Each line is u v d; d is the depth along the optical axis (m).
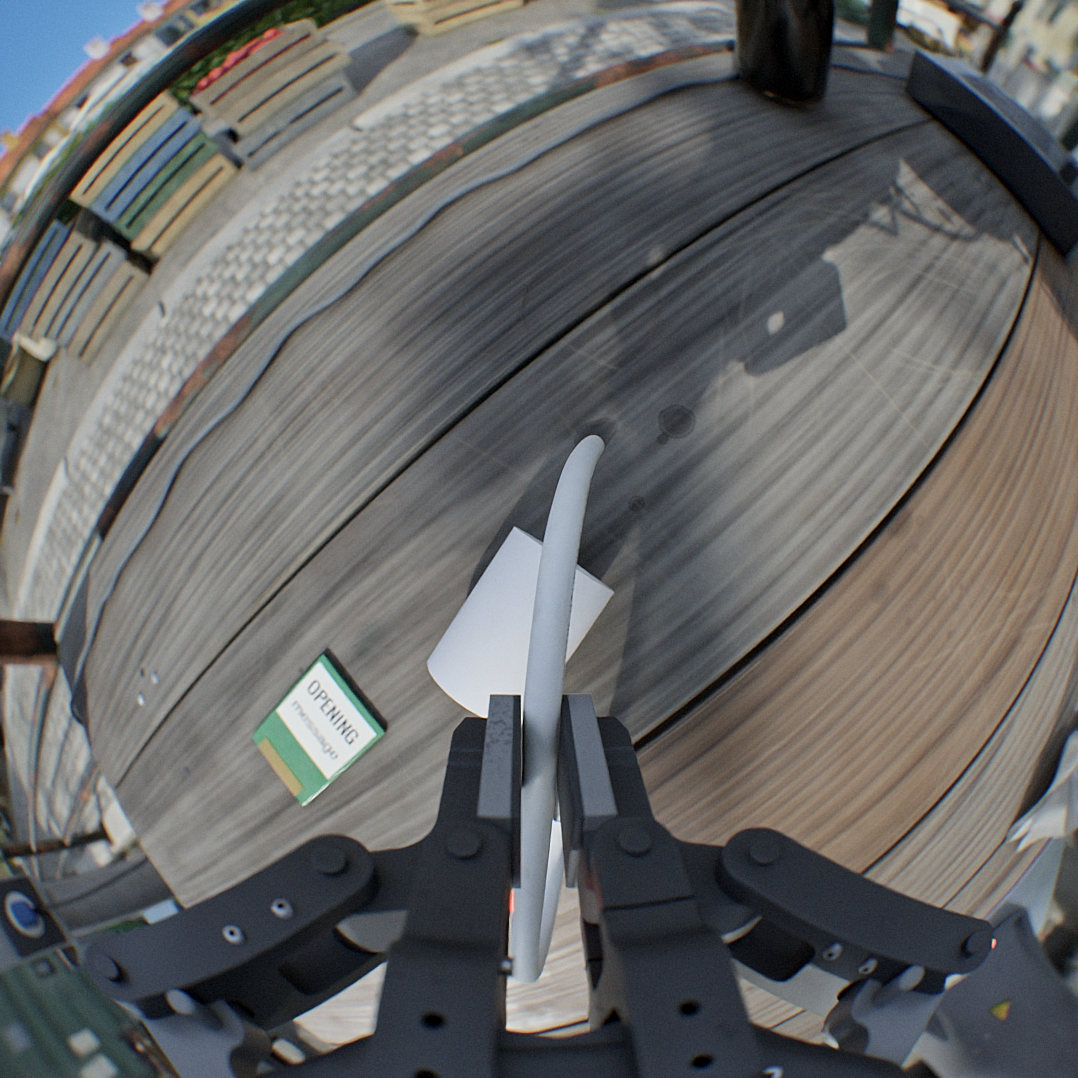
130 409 1.158
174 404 0.332
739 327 0.185
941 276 0.165
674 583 0.180
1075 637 0.122
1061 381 0.136
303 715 0.200
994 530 0.150
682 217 0.196
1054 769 0.109
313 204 1.089
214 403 0.239
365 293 0.225
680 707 0.175
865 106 0.180
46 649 0.343
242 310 1.081
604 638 0.182
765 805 0.161
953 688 0.147
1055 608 0.132
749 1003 0.139
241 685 0.213
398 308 0.219
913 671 0.154
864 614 0.162
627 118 0.211
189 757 0.217
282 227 1.102
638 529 0.185
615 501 0.188
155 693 0.228
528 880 0.093
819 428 0.174
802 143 0.188
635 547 0.184
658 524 0.183
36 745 0.400
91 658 0.249
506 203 0.216
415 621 0.198
